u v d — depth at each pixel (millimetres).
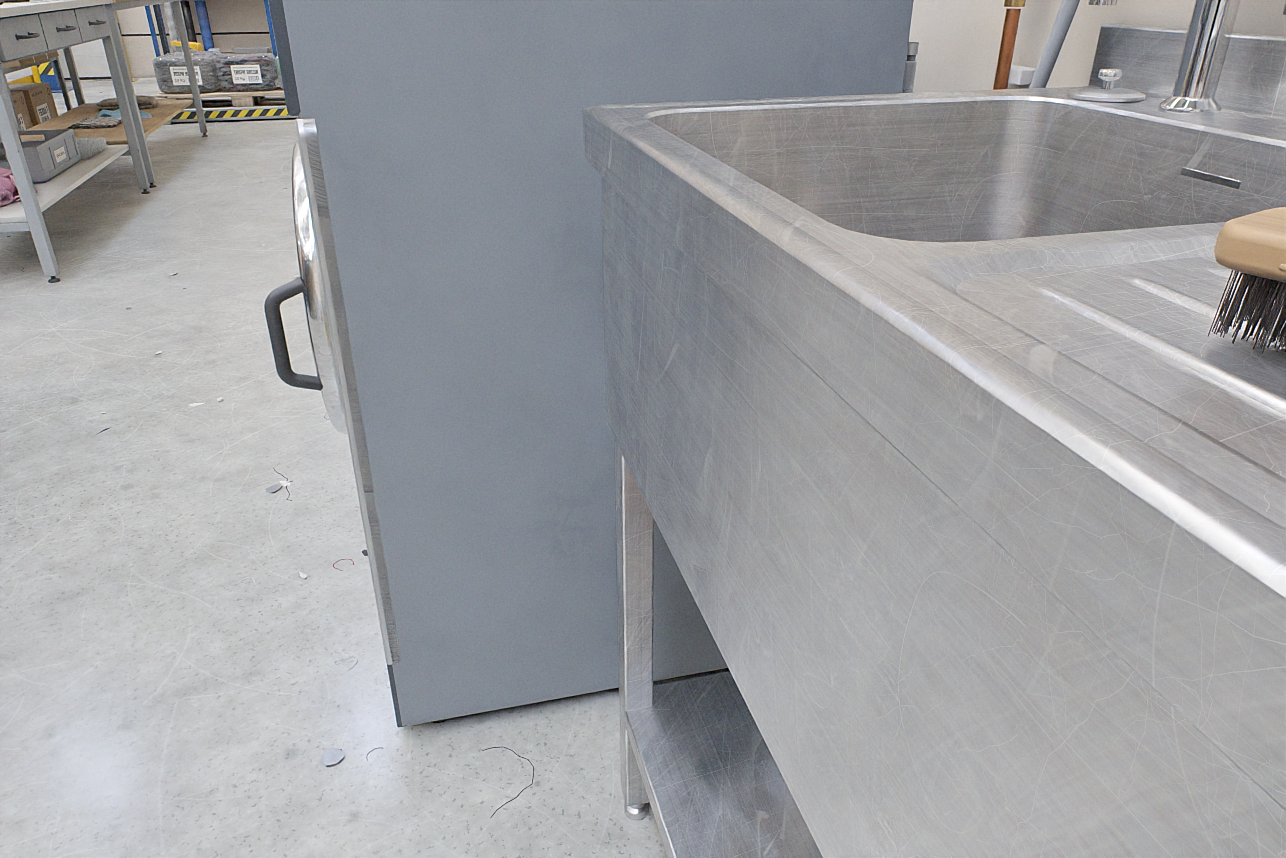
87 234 3888
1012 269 396
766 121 836
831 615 426
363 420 1091
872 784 404
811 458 428
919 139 880
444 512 1175
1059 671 268
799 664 474
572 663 1341
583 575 1275
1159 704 231
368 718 1373
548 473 1187
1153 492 219
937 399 304
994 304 359
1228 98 786
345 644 1524
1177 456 234
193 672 1465
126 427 2249
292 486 1990
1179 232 430
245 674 1460
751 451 508
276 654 1502
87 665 1480
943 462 305
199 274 3373
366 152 959
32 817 1215
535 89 973
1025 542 267
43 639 1538
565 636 1315
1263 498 216
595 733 1345
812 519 435
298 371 2558
